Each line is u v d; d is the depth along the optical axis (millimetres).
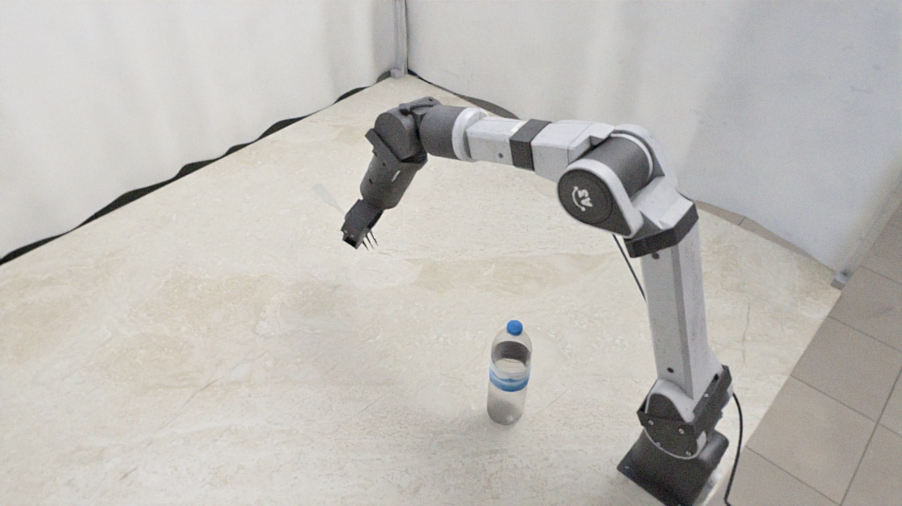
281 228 1080
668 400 622
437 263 1015
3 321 927
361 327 917
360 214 789
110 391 837
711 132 1040
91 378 852
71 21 948
